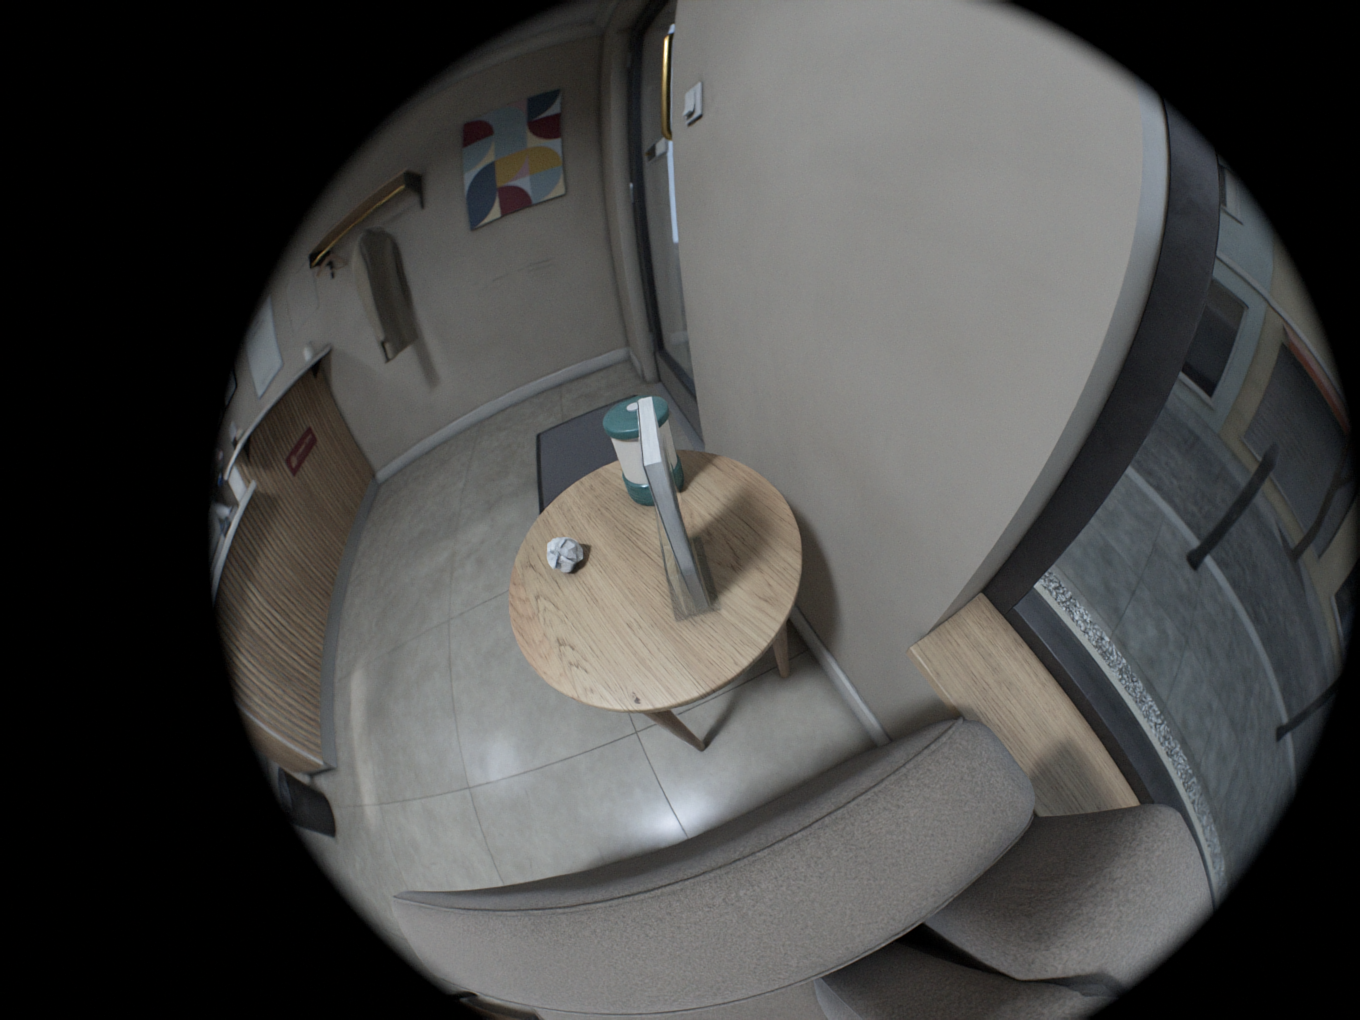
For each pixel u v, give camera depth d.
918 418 0.309
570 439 1.476
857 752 0.727
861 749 0.731
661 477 0.246
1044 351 0.174
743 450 0.784
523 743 0.671
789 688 0.832
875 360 0.324
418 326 1.039
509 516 1.175
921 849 0.180
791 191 0.285
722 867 0.184
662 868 0.200
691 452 0.579
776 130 0.235
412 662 0.737
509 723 0.698
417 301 0.937
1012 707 0.359
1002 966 0.057
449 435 1.592
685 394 1.376
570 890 0.163
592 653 0.357
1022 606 0.421
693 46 0.168
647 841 0.565
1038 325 0.169
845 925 0.142
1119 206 0.071
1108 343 0.141
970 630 0.432
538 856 0.475
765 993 0.100
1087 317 0.135
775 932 0.139
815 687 0.834
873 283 0.275
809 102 0.176
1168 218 0.070
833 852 0.186
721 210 0.420
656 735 0.739
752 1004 0.135
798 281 0.364
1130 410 0.203
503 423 1.640
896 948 0.137
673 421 1.546
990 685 0.381
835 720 0.779
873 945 0.131
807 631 0.853
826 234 0.286
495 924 0.087
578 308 1.634
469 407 1.593
